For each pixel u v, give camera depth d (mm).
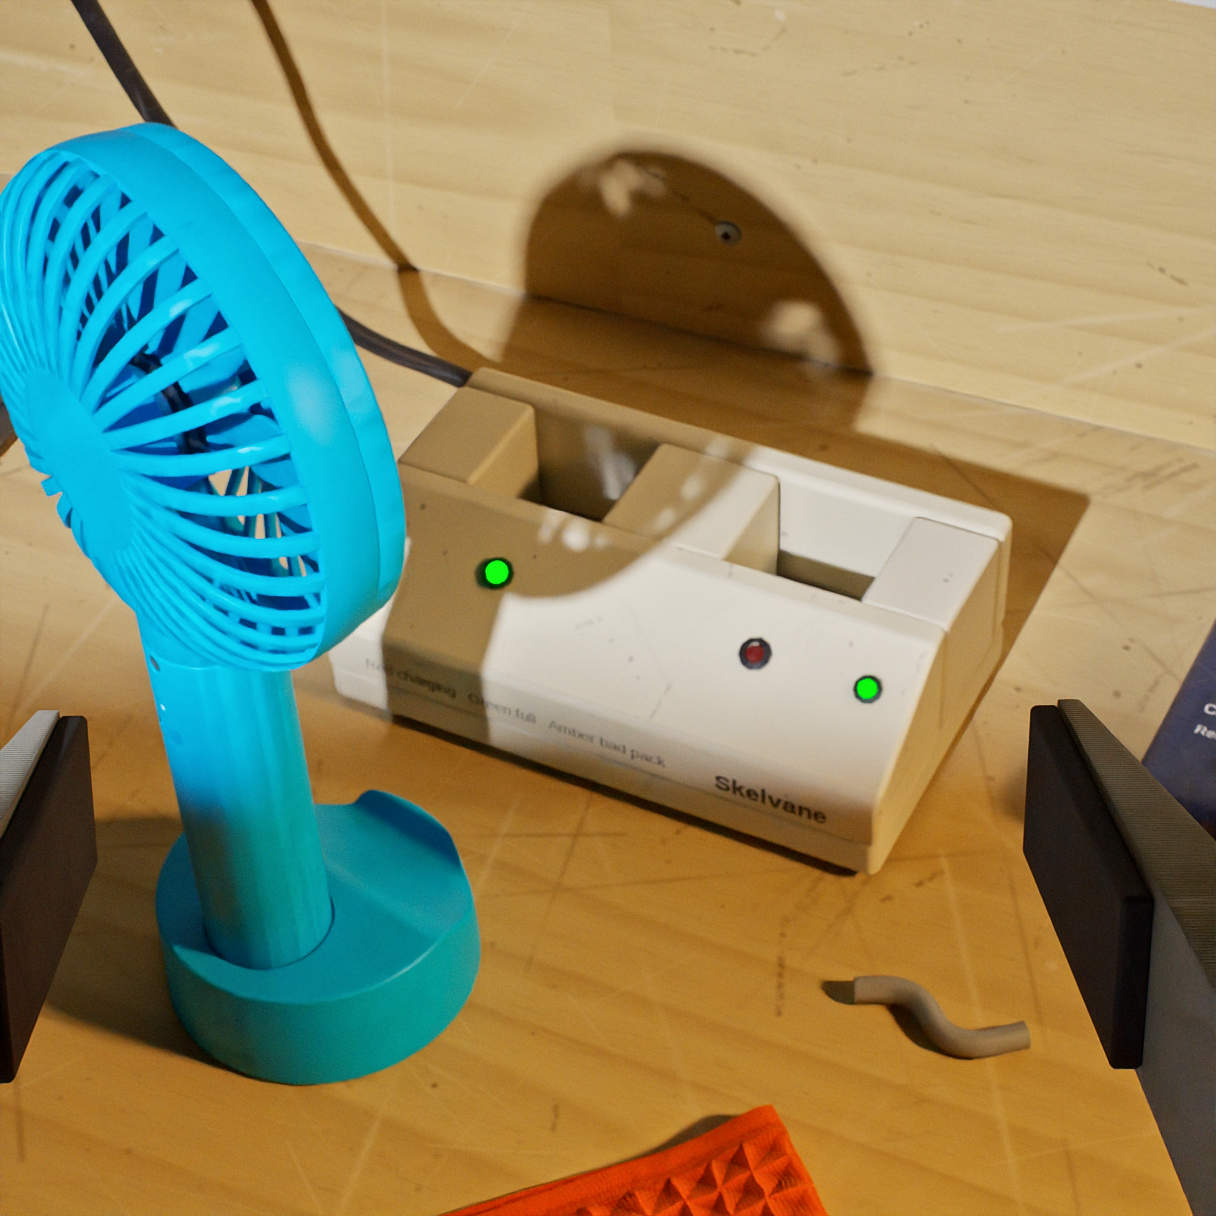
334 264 824
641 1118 577
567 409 681
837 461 741
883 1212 557
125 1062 595
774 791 617
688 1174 559
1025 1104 575
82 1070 594
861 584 669
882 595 622
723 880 627
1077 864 170
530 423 683
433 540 655
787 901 622
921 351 755
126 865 640
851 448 745
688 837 638
